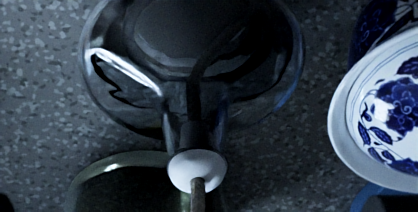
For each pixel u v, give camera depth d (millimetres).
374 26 428
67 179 554
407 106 414
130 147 538
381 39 417
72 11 473
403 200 117
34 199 565
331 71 506
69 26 479
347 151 447
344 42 493
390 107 417
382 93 416
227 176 558
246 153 545
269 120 528
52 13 473
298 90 514
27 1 467
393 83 412
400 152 431
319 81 510
